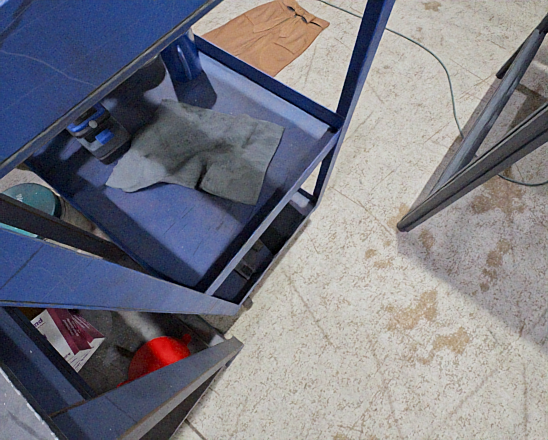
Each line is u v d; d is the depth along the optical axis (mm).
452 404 786
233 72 586
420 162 1069
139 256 447
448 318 867
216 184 471
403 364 823
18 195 826
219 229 461
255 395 801
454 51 1275
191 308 364
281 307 886
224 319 876
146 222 467
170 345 666
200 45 597
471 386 801
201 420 781
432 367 820
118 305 201
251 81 576
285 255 946
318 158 474
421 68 1241
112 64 100
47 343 284
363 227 978
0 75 77
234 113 547
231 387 809
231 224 464
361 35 361
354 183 1040
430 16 1361
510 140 492
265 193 483
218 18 1380
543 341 841
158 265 441
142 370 608
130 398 228
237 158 496
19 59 78
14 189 833
